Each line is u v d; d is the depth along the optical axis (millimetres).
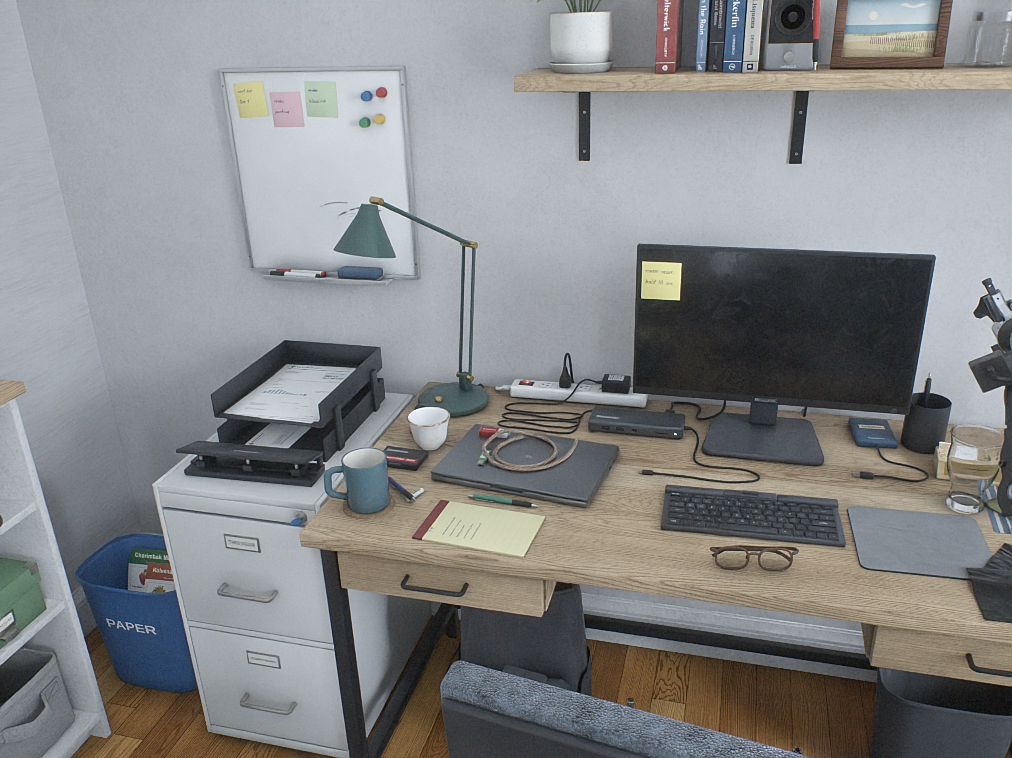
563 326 2029
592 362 2047
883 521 1516
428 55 1860
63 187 2232
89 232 2267
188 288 2257
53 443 2279
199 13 1953
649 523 1539
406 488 1675
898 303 1623
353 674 1705
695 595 1380
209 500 1776
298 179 2040
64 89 2118
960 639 1319
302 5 1886
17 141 2093
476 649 1934
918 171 1705
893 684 1928
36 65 2111
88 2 2011
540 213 1935
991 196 1690
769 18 1544
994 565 1390
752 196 1804
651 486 1654
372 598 2007
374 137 1951
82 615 2411
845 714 2090
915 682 1918
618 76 1588
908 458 1722
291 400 1947
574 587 1920
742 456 1733
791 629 2190
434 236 2022
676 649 2297
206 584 1876
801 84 1516
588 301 1989
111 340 2391
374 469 1552
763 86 1532
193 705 2182
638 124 1805
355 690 1720
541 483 1635
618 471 1710
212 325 2284
